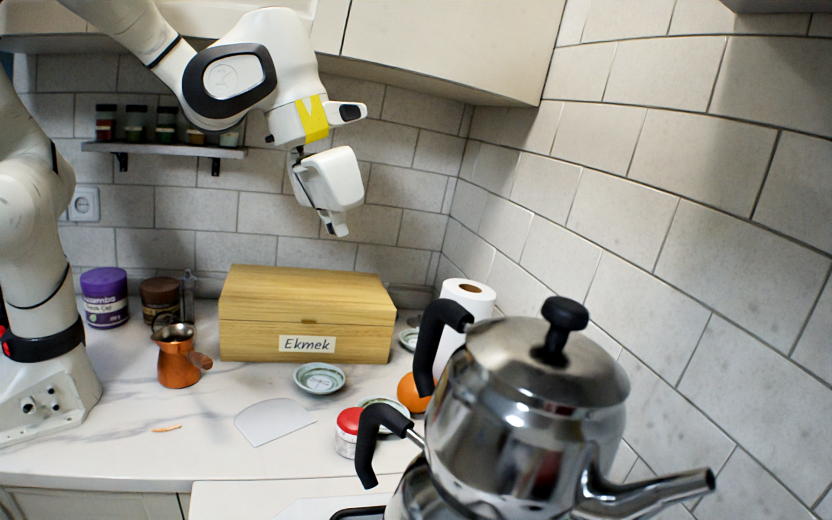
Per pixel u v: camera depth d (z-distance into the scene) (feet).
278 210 3.108
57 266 1.445
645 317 1.664
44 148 1.321
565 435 0.731
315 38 1.784
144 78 2.260
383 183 3.293
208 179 2.794
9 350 1.426
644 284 1.670
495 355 0.787
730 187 1.277
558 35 2.160
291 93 1.497
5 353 1.425
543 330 0.891
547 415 0.737
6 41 1.280
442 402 0.856
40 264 1.341
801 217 1.043
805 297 1.046
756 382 1.198
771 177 1.127
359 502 1.527
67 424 1.625
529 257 2.475
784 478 1.075
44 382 1.528
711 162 1.341
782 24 0.987
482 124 3.071
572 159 2.098
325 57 1.945
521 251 2.557
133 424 1.816
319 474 1.910
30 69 1.861
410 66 2.011
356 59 1.925
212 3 1.524
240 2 1.583
